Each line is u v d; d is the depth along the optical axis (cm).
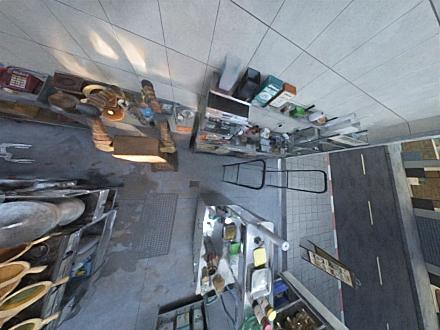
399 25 49.8
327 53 62.4
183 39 60.0
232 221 127.2
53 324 89.1
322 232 307.8
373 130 147.1
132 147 73.6
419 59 62.6
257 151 154.9
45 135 141.4
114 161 163.0
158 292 160.0
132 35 59.6
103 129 64.7
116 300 143.4
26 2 49.8
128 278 150.6
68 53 71.4
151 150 77.5
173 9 49.2
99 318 135.9
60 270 88.8
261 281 78.4
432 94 85.6
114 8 50.0
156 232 169.3
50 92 92.8
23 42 66.5
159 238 169.2
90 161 153.4
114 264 147.5
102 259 141.2
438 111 104.1
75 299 119.1
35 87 84.5
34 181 101.7
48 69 84.3
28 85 80.9
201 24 53.5
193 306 160.6
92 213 111.8
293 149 207.0
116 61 74.7
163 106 111.5
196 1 46.5
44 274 80.9
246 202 233.7
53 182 107.2
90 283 124.2
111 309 140.7
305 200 301.2
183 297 170.0
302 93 92.5
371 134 148.2
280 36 56.3
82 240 117.0
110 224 146.4
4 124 130.5
